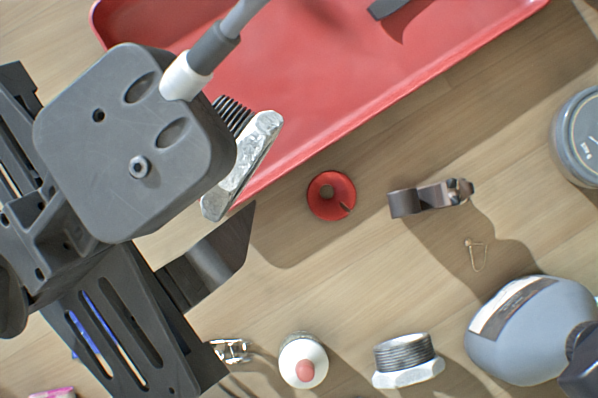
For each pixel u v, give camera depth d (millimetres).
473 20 720
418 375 653
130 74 248
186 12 717
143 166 246
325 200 706
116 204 252
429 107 718
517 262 711
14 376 699
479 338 652
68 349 701
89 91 252
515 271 711
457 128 717
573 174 688
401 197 649
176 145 246
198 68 238
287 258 709
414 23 719
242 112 401
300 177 713
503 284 710
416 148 716
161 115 247
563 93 720
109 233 253
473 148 716
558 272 711
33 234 277
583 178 678
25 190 330
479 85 720
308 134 712
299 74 715
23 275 289
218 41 231
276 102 713
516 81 720
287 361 627
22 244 284
